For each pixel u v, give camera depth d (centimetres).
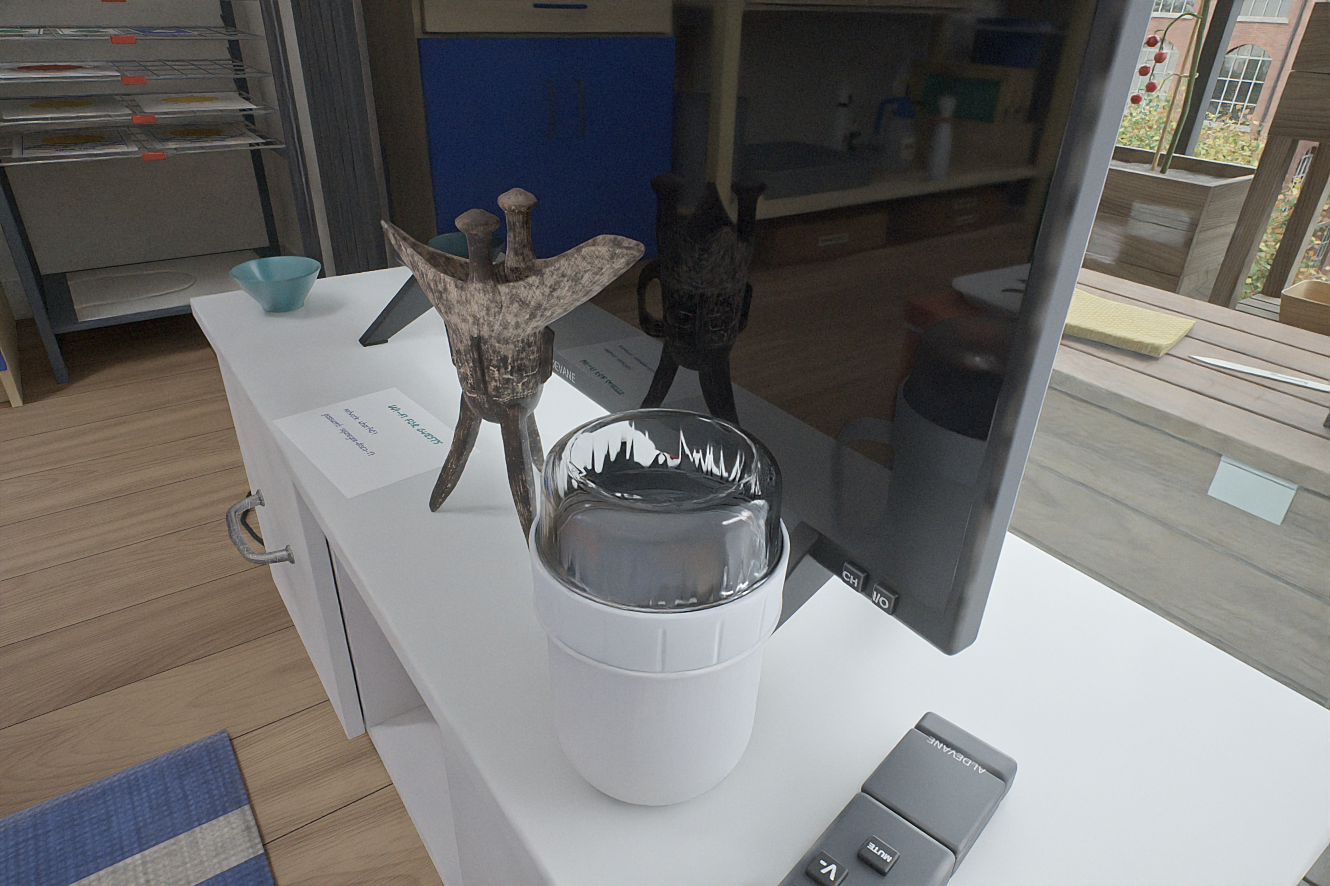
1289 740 41.1
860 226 35.5
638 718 32.3
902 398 36.1
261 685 101.9
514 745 39.4
